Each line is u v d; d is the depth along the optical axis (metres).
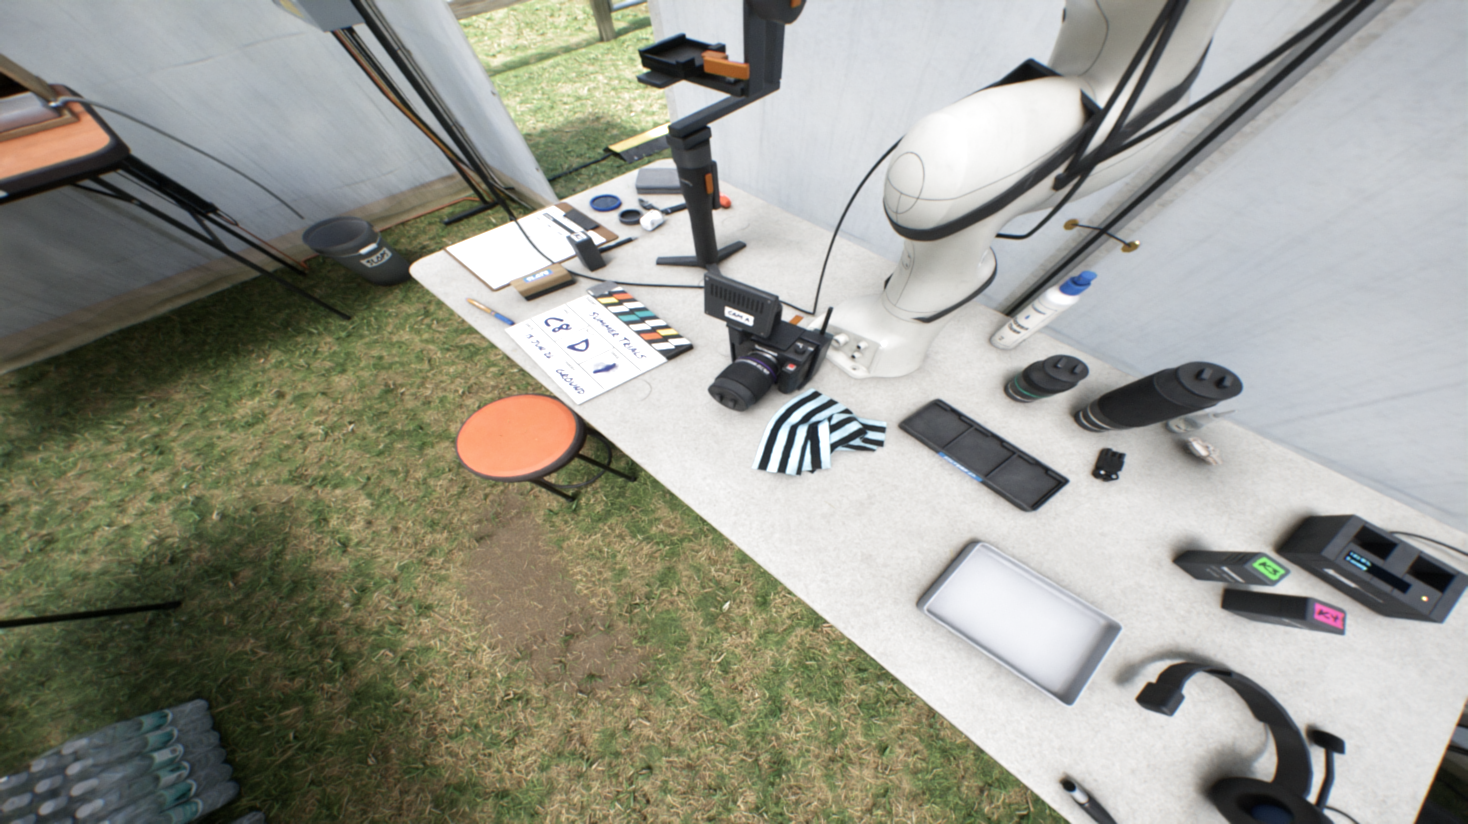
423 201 1.937
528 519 1.233
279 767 0.959
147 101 1.266
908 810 0.904
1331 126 0.359
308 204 1.691
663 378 0.605
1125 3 0.209
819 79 0.616
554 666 1.038
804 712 0.992
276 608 1.125
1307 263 0.436
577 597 1.126
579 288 0.697
